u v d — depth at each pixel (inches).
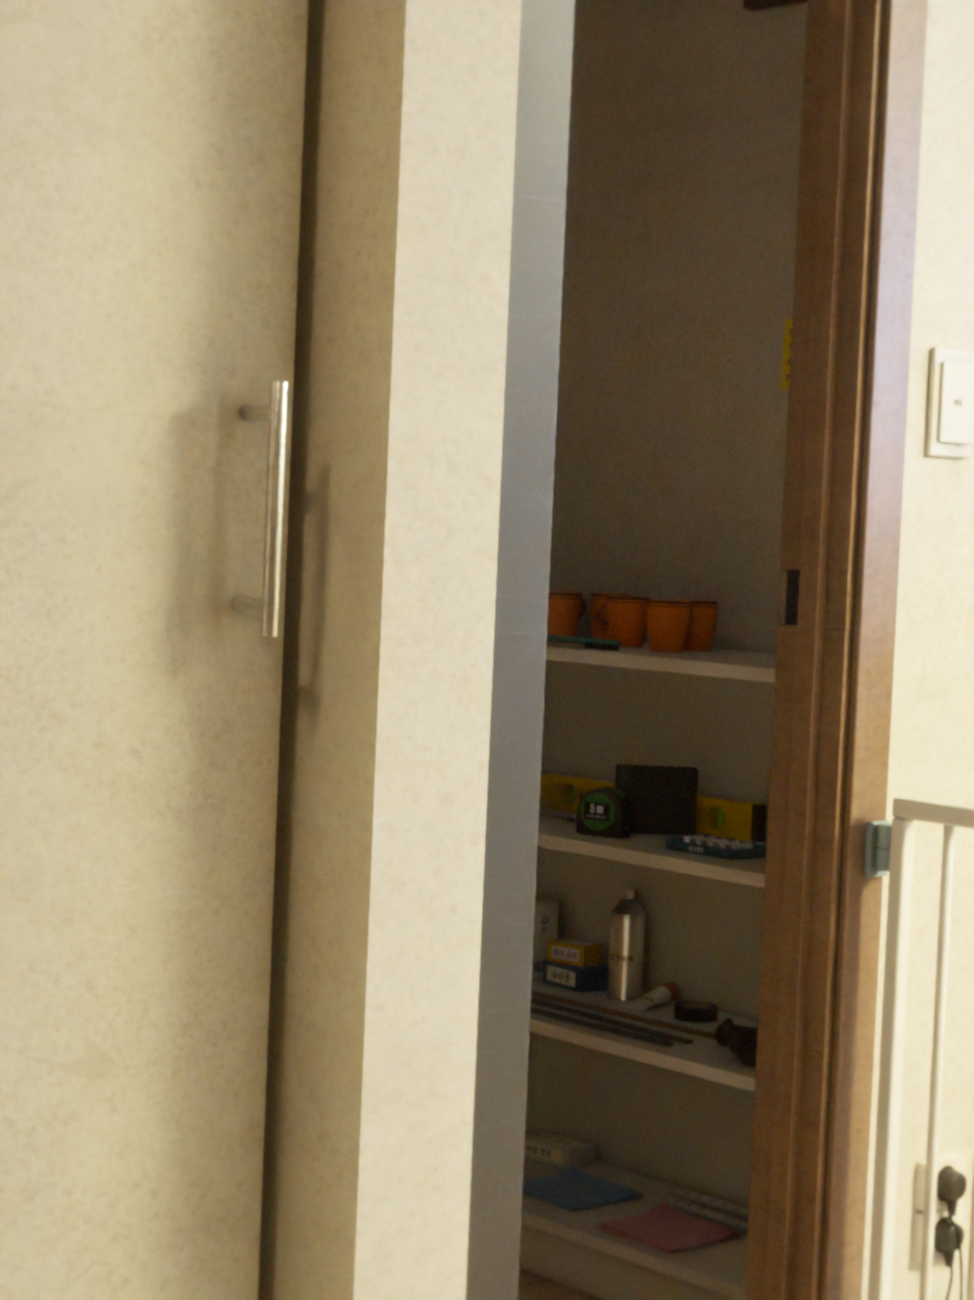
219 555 66.51
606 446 150.91
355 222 67.12
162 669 65.57
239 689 67.22
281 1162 69.62
